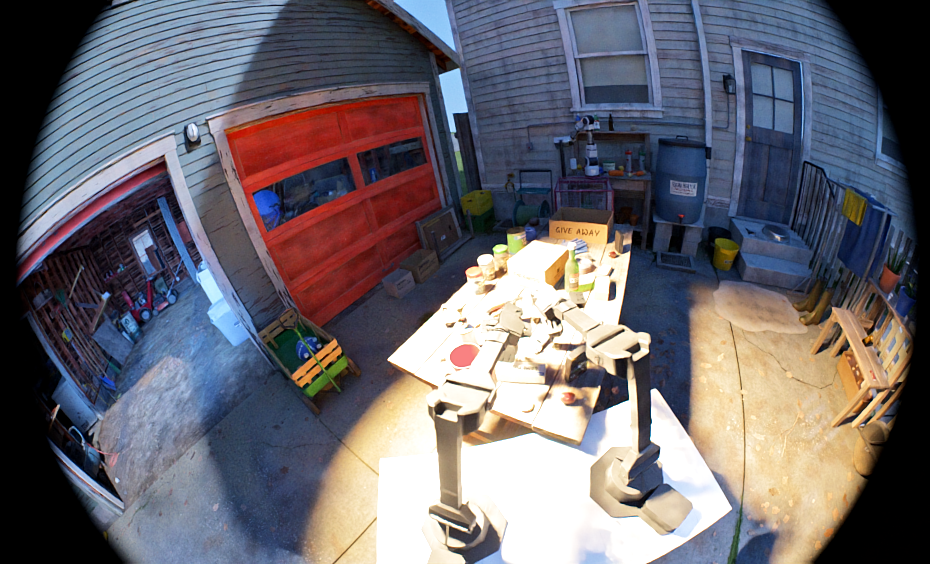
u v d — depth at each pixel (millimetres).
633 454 428
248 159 1754
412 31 2631
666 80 2068
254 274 1895
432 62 3073
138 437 1206
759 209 2071
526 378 788
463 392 450
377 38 2329
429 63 3071
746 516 508
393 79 2690
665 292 2108
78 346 1310
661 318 1866
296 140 2086
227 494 1013
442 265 3356
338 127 2418
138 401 1670
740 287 1844
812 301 1195
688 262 2324
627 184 2565
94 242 2611
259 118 1636
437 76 3212
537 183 3693
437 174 3706
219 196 1539
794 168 1538
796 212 1674
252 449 1376
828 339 936
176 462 1119
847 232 807
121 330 2761
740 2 953
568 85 2739
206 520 785
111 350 2180
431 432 1484
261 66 1488
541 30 2471
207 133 1322
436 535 430
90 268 2426
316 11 1654
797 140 1365
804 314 1257
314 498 1104
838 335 885
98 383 1510
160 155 1032
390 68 2606
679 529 335
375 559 812
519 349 930
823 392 698
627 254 1319
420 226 3280
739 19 1099
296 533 888
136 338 3053
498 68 3053
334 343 1682
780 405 864
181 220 4974
